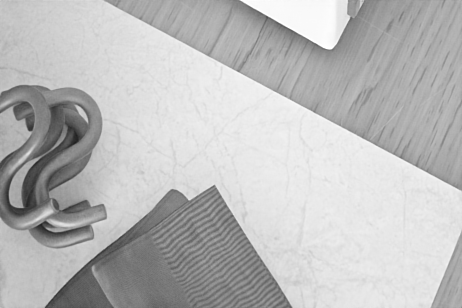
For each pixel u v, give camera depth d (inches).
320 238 16.72
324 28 16.84
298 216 16.84
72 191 16.91
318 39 17.33
